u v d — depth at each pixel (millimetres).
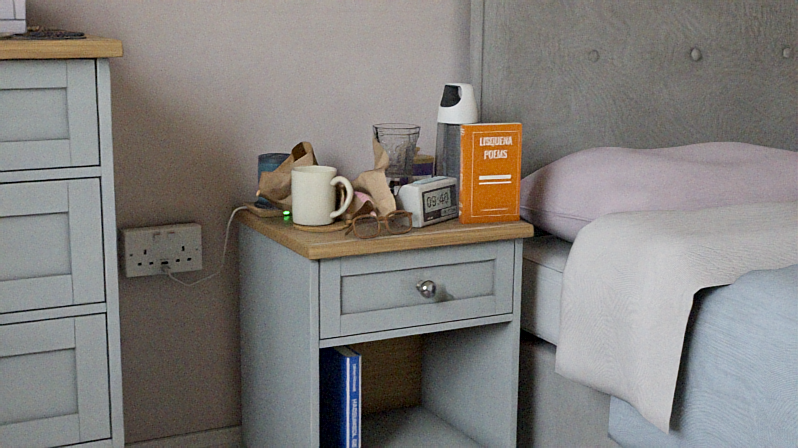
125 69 2050
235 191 2190
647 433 1779
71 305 1627
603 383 1788
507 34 2311
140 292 2138
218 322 2222
